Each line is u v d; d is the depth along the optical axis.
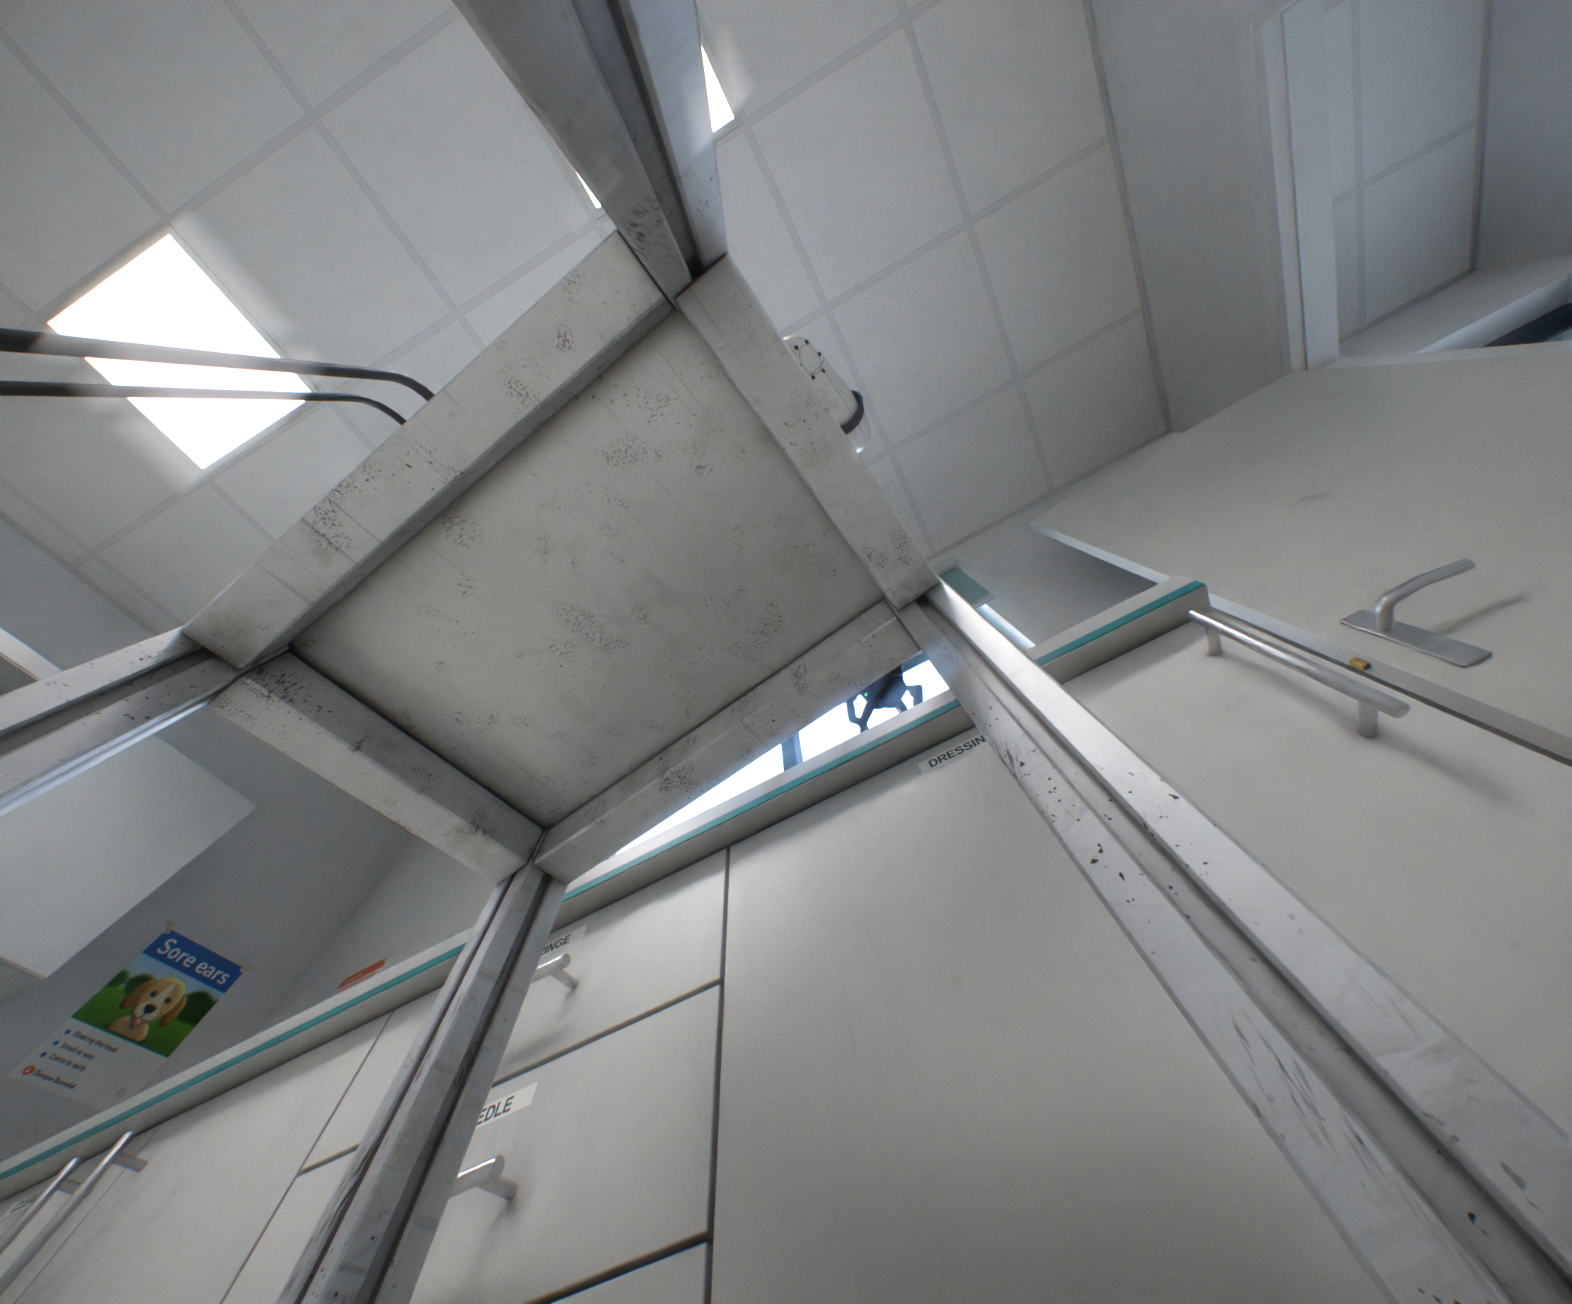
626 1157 0.365
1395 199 1.938
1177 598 0.517
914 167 1.737
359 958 1.881
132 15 1.408
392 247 1.672
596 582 0.349
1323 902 0.297
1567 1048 0.220
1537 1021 0.229
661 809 0.389
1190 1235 0.227
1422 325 1.919
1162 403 2.155
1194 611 0.473
